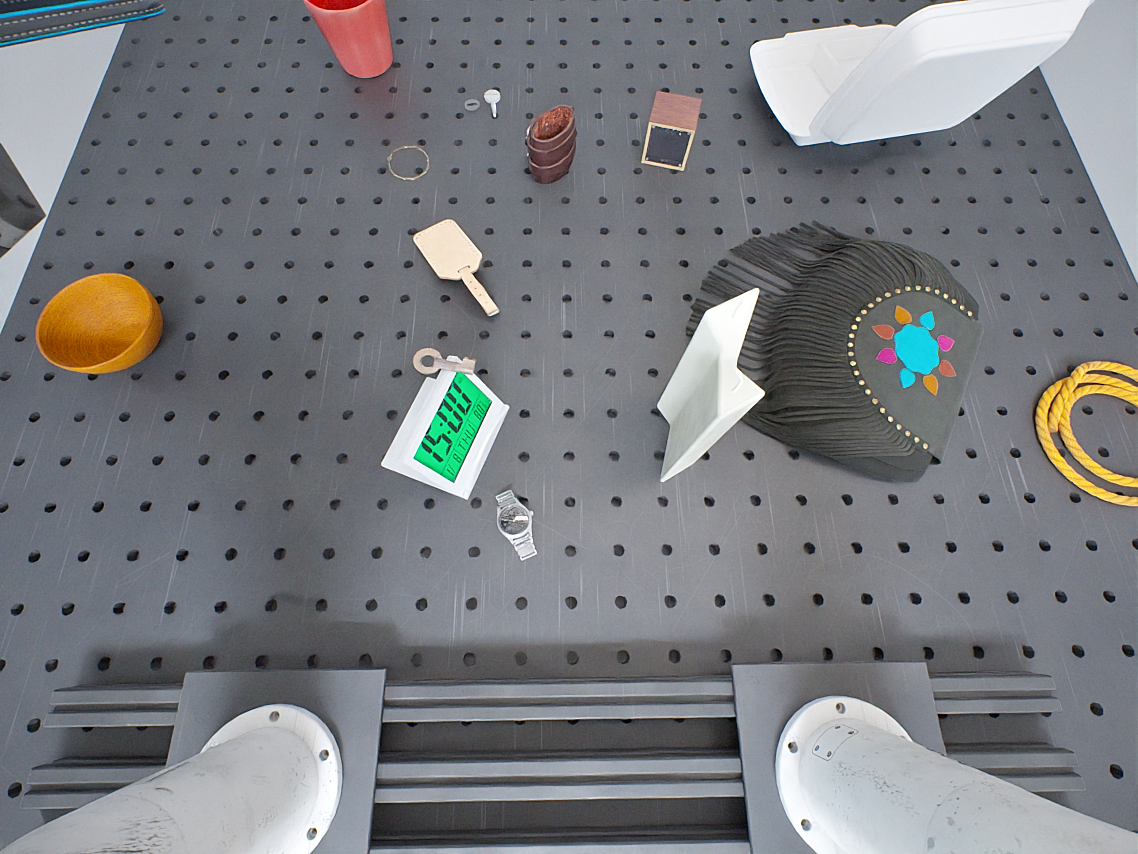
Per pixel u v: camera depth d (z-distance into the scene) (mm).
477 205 640
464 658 476
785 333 554
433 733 447
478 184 651
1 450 528
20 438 533
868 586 492
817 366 527
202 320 581
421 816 427
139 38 733
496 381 560
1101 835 219
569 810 430
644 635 476
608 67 724
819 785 369
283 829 345
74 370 505
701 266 613
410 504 514
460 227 628
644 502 517
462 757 424
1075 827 226
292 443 534
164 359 565
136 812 257
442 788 408
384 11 657
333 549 510
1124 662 472
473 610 481
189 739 412
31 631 471
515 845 397
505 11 761
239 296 593
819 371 524
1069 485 528
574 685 434
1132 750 449
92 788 410
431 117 688
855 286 560
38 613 476
